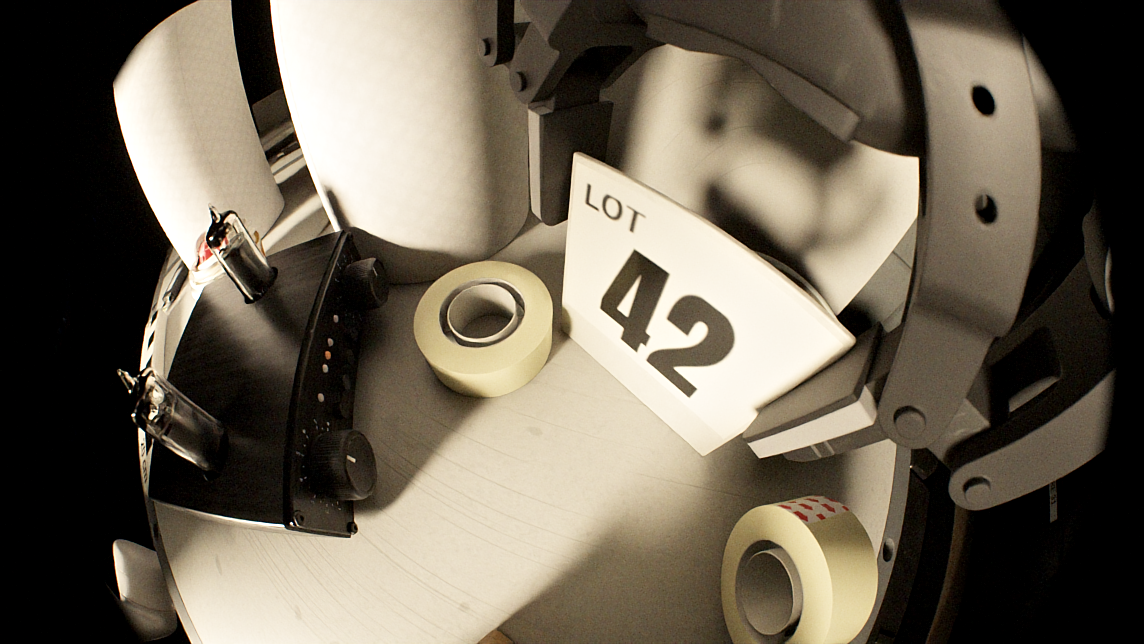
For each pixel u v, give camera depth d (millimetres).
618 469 105
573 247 96
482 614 72
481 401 115
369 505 86
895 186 110
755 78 129
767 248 206
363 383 112
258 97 2412
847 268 168
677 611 77
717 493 102
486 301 130
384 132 81
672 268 73
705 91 156
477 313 134
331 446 66
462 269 126
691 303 74
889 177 110
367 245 121
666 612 77
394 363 119
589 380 124
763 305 59
